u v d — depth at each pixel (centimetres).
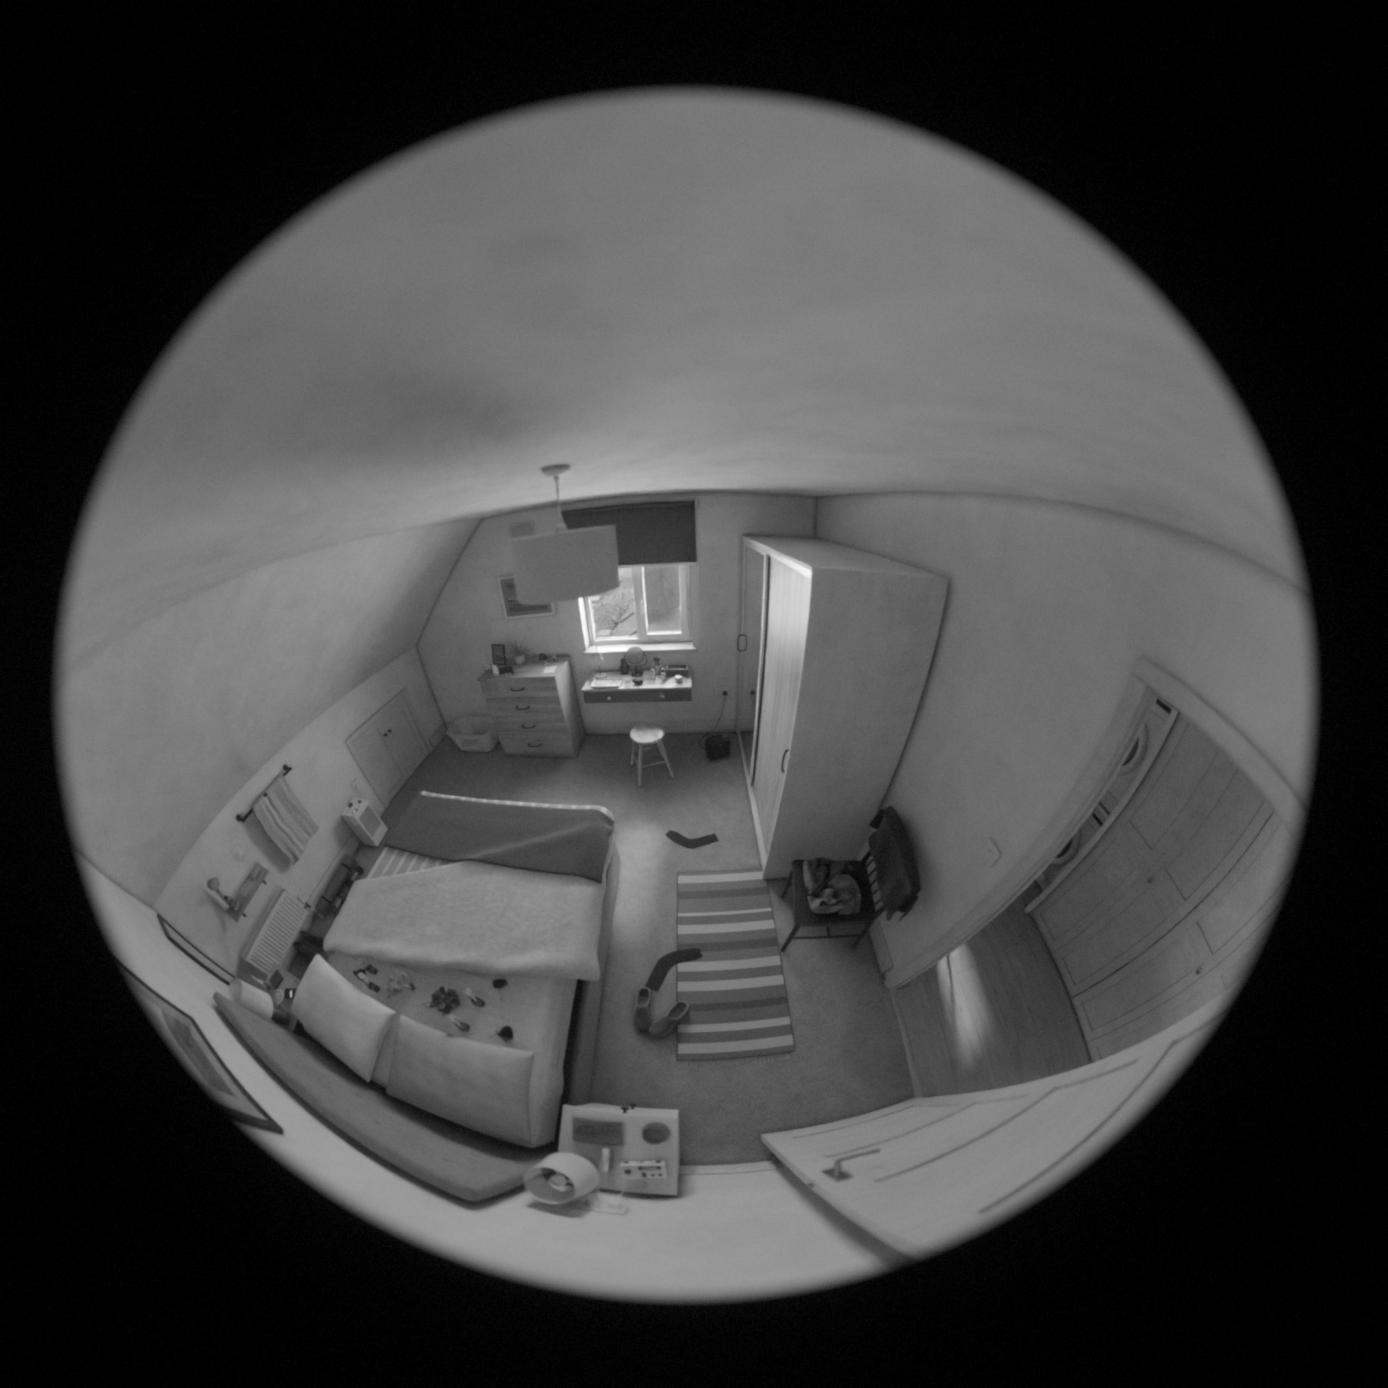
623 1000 144.1
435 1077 50.1
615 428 56.0
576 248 8.0
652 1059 112.8
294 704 150.2
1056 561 62.3
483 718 363.0
